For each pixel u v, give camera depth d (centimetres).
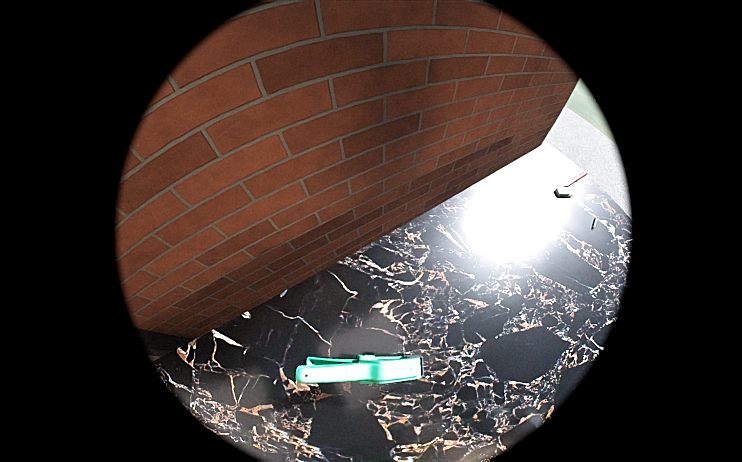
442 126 52.8
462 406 24.6
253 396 25.9
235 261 49.7
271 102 27.2
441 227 41.1
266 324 32.2
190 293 47.7
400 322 32.1
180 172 26.2
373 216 71.1
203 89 20.2
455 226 41.1
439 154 62.9
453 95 45.2
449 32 30.5
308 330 31.8
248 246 48.5
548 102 74.1
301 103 30.0
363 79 31.9
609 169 169.9
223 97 22.6
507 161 102.6
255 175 35.4
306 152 38.0
